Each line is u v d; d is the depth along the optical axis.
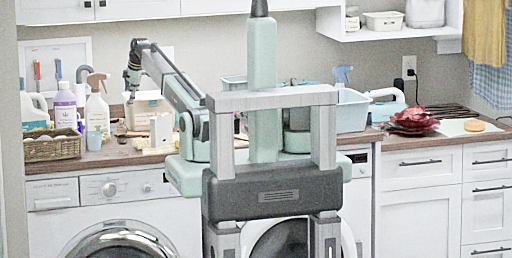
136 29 5.739
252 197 4.382
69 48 5.662
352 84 6.112
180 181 4.433
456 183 5.705
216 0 5.477
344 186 5.381
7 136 4.495
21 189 4.550
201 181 4.425
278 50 5.963
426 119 5.634
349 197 5.398
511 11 5.741
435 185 5.675
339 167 4.459
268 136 4.474
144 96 5.441
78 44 5.670
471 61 6.144
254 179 4.372
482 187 5.749
